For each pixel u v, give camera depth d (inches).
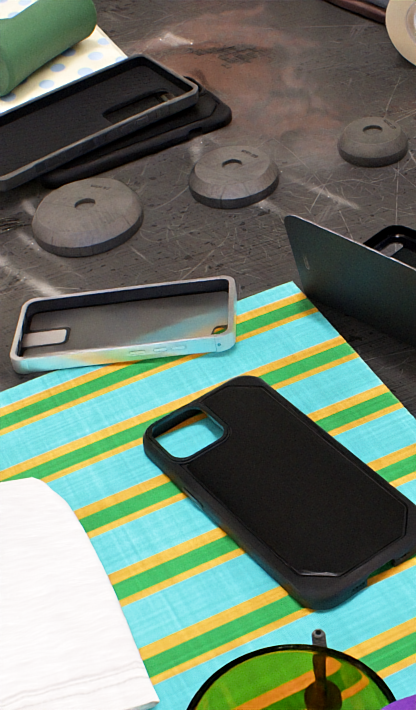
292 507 23.33
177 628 21.88
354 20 39.32
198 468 24.06
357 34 38.55
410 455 24.87
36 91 36.39
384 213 31.17
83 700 20.37
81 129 33.42
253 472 23.97
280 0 40.63
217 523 23.49
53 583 22.20
